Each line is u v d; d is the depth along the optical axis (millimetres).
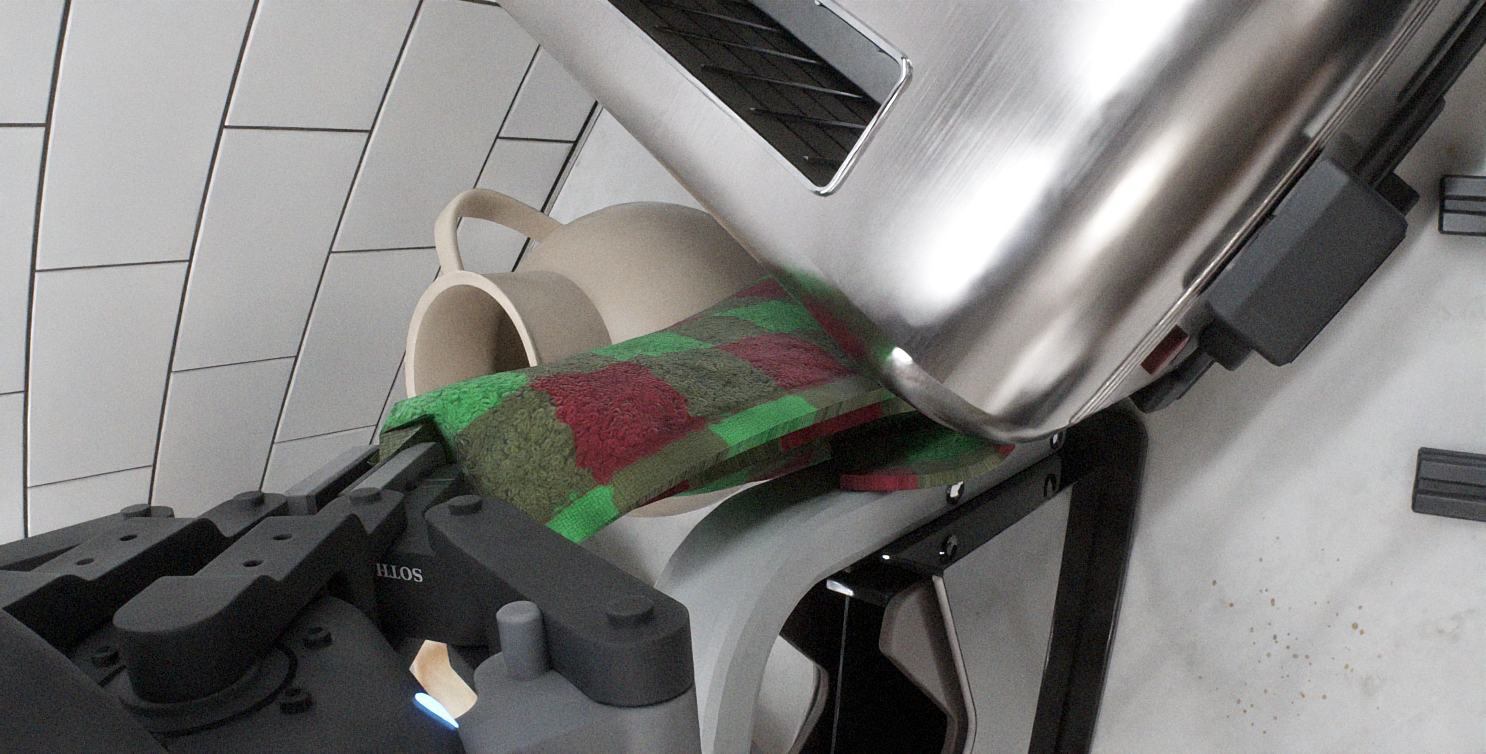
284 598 94
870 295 196
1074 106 163
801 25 287
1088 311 177
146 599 82
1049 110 166
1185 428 345
